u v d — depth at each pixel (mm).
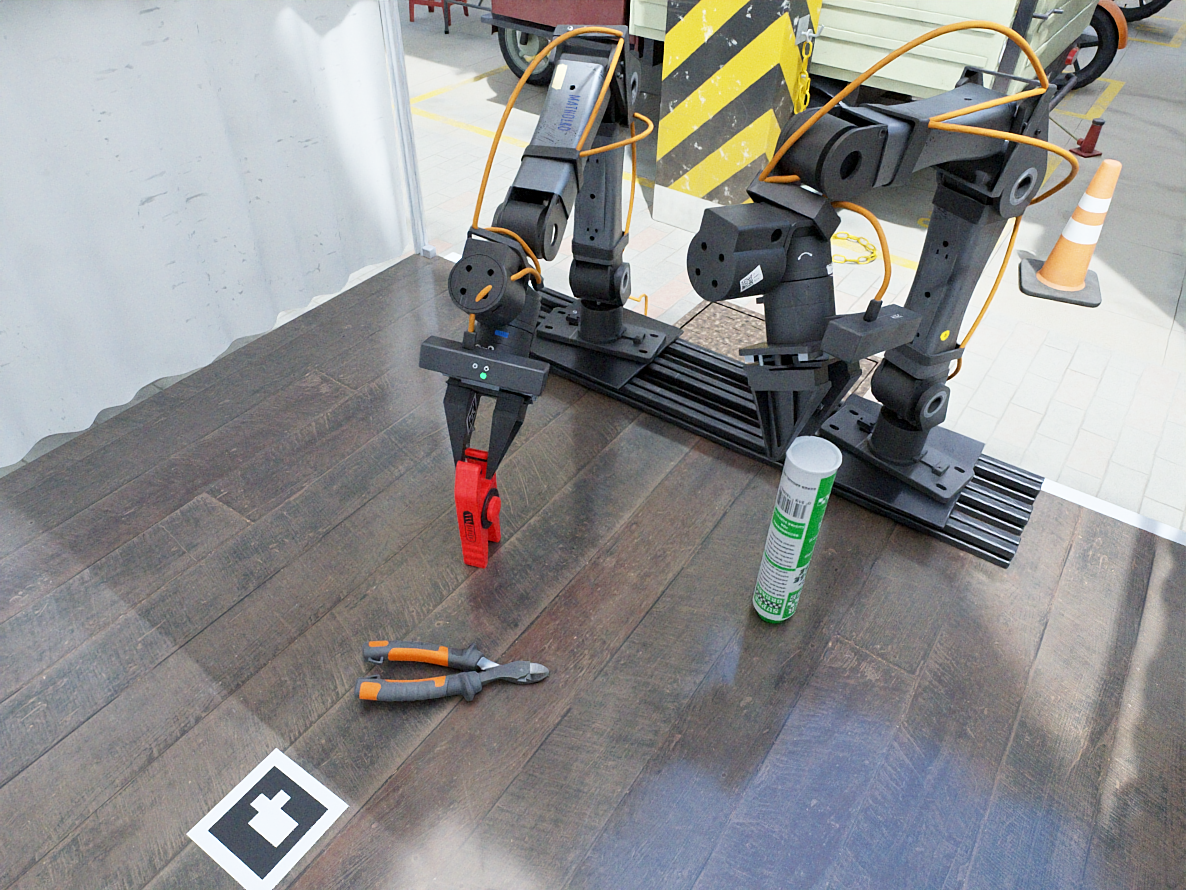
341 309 1362
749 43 2686
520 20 3814
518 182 859
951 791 754
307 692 818
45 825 713
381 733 786
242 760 762
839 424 1085
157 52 1017
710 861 702
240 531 980
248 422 1134
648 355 1197
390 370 1234
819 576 946
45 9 900
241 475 1053
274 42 1139
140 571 930
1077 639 886
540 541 978
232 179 1155
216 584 918
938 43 2671
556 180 853
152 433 1112
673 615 899
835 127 633
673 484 1058
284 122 1203
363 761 764
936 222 839
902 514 1008
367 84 1298
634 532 992
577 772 760
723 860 703
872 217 652
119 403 1156
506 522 1000
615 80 908
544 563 952
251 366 1234
